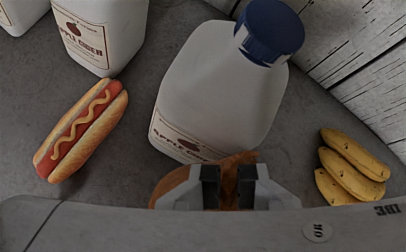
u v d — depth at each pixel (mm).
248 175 130
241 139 208
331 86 460
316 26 367
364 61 359
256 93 183
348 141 381
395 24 275
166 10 428
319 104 447
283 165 402
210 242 81
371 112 430
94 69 353
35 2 335
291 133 419
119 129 363
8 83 340
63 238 82
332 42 372
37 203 98
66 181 329
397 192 445
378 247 68
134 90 382
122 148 358
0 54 347
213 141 228
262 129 205
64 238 82
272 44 144
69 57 372
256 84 179
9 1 283
